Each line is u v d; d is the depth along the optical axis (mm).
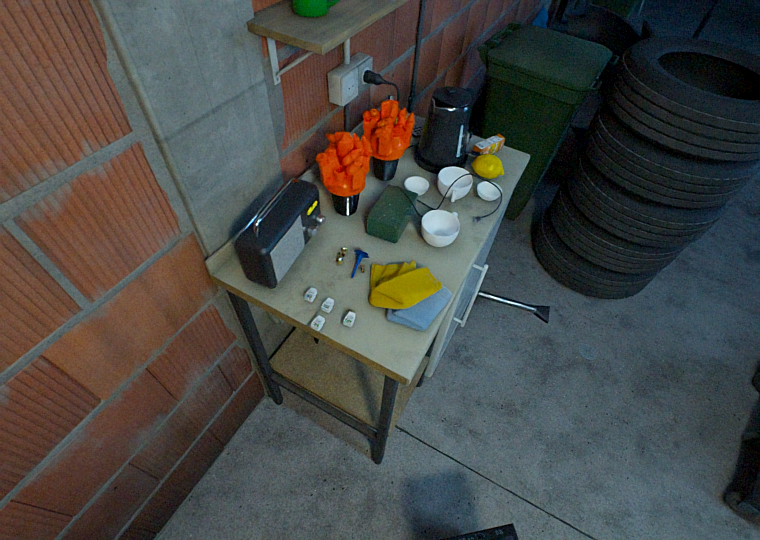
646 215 1661
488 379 1821
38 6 520
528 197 2343
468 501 1511
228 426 1511
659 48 1599
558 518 1496
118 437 995
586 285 2068
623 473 1608
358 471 1550
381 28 1306
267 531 1412
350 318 921
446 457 1602
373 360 878
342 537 1415
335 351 1526
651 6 5169
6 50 510
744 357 1980
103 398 898
